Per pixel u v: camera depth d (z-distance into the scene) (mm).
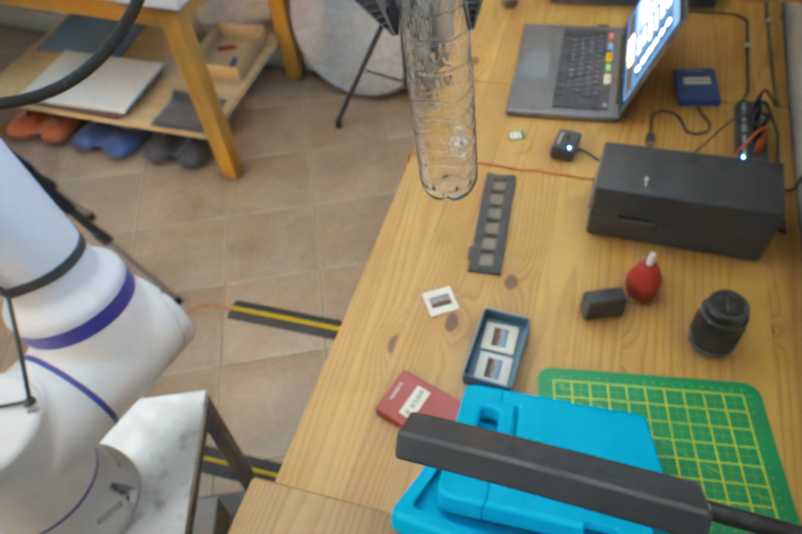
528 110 1375
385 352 1031
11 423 856
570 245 1151
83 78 311
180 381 1885
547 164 1289
